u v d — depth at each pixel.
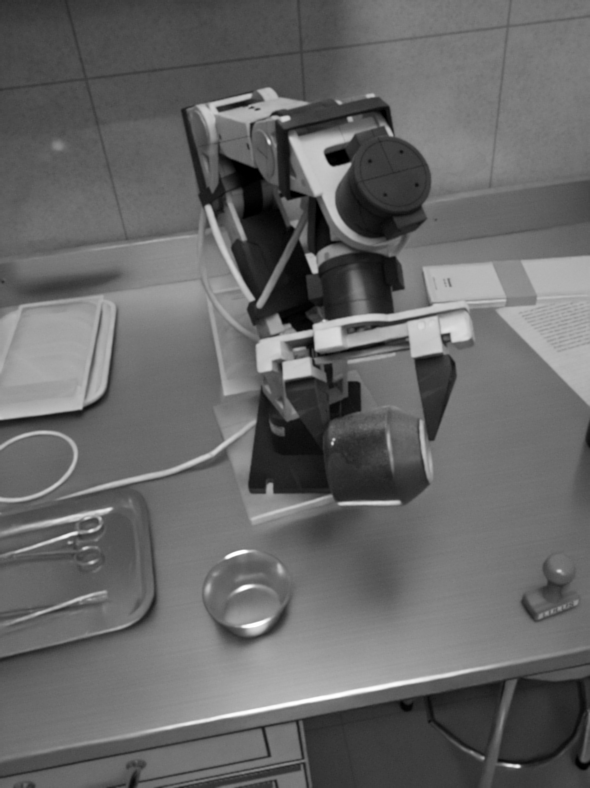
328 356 0.552
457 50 1.023
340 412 0.796
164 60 0.970
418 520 0.758
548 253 1.146
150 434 0.891
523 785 1.359
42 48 0.937
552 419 0.859
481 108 1.084
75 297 1.150
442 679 0.628
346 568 0.719
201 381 0.963
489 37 1.018
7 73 0.950
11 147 1.012
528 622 0.659
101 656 0.665
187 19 0.942
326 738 1.452
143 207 1.100
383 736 1.447
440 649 0.646
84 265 1.117
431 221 1.164
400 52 1.012
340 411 0.798
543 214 1.189
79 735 0.610
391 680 0.627
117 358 1.017
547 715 1.455
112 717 0.620
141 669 0.652
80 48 0.944
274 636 0.667
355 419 0.528
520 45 1.032
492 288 1.053
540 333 0.988
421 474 0.511
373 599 0.690
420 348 0.513
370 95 0.534
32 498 0.819
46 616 0.701
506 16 1.004
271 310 0.714
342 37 0.987
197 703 0.624
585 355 0.945
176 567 0.735
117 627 0.665
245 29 0.961
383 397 0.911
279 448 0.810
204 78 0.993
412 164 0.482
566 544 0.721
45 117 0.993
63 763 0.617
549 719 1.449
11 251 1.112
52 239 1.110
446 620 0.667
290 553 0.738
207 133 0.663
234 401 0.907
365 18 0.976
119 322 1.086
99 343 1.044
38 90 0.969
